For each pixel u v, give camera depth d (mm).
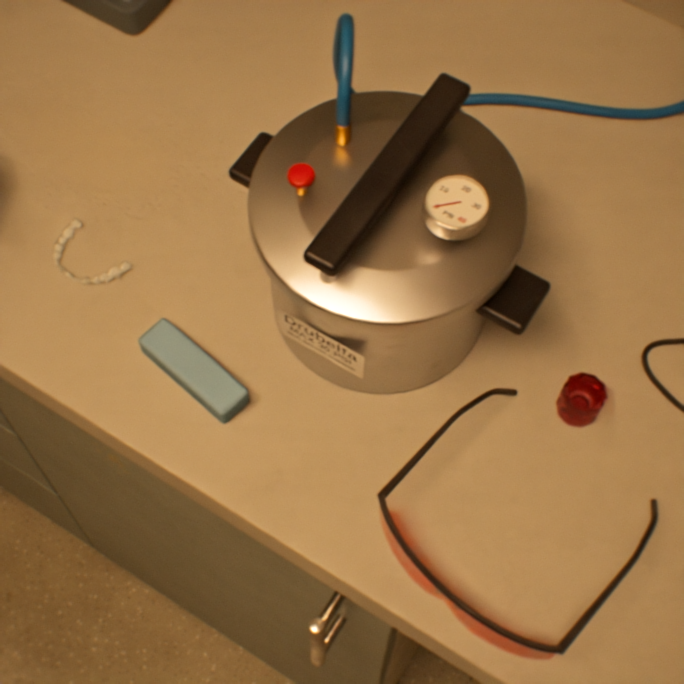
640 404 791
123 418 780
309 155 714
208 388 767
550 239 855
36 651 1542
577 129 906
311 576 871
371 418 783
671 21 960
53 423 971
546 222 863
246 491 756
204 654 1544
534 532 745
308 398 789
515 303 709
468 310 682
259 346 808
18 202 864
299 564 762
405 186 702
